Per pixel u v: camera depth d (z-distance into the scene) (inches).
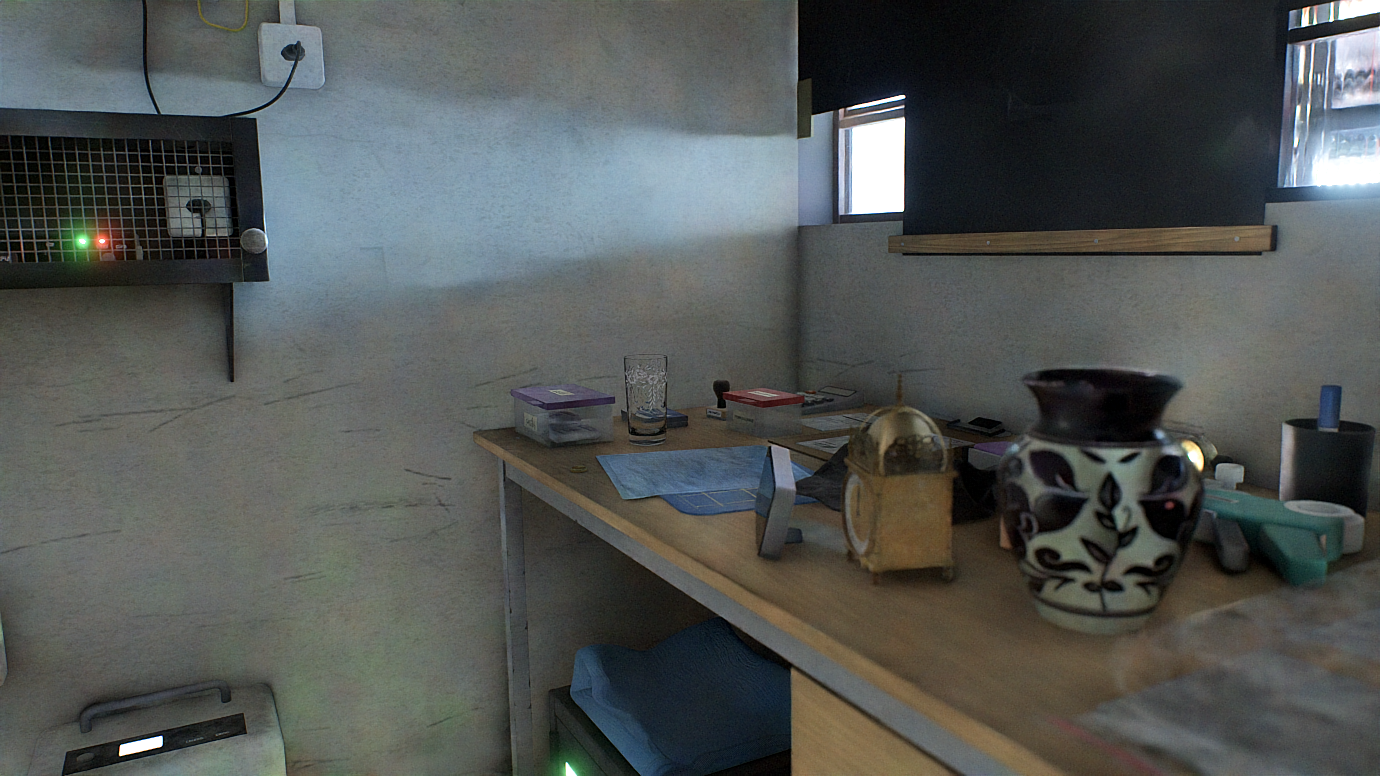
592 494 45.61
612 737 53.75
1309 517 34.56
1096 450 27.10
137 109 54.67
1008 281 57.94
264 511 60.41
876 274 68.71
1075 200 53.07
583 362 69.40
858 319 70.95
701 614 76.76
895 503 32.48
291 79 53.16
